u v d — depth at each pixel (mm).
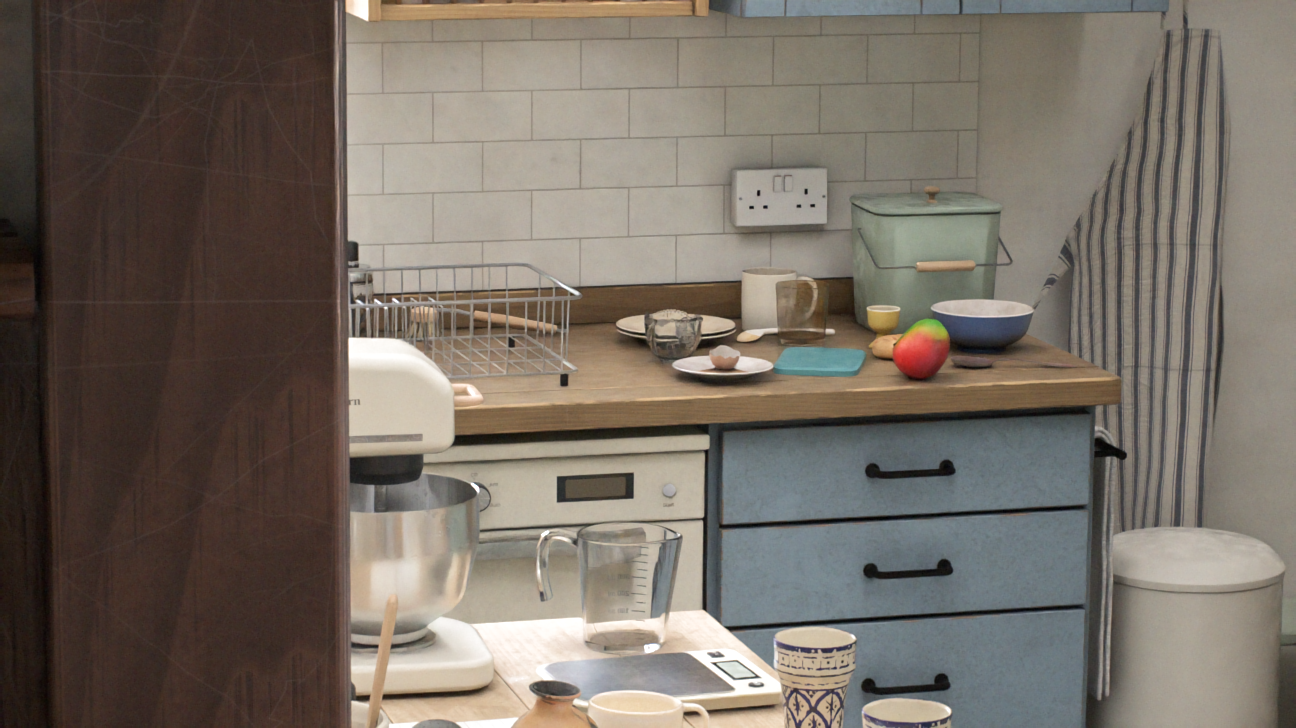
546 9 5160
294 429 1098
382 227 5422
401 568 3579
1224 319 5845
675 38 5495
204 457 1092
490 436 4965
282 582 1106
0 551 1095
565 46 5449
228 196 1079
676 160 5530
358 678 3583
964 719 5189
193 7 1066
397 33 5374
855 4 5231
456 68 5409
